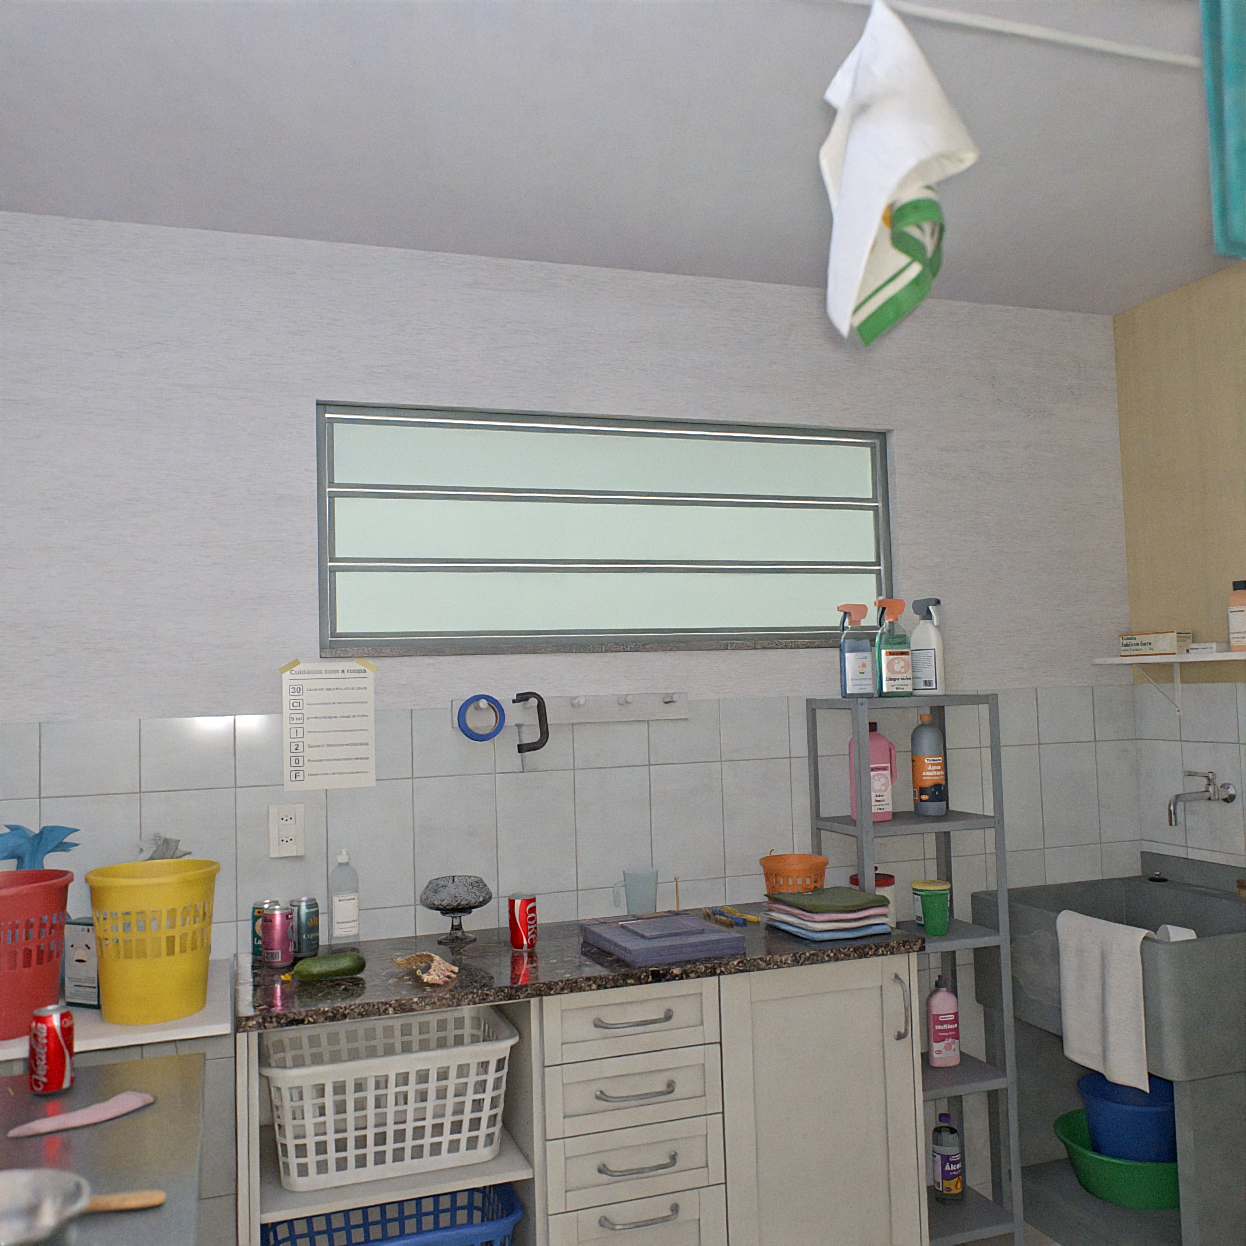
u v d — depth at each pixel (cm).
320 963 235.0
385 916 275.2
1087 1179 301.1
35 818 252.3
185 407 268.1
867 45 133.3
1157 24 197.5
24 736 252.6
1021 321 347.0
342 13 187.3
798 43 200.1
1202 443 326.2
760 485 321.6
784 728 312.5
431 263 289.3
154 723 261.3
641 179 252.0
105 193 250.9
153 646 262.6
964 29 197.3
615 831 295.1
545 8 187.6
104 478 261.5
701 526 315.0
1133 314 350.4
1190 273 322.2
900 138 125.0
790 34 197.2
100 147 230.1
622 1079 238.4
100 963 213.3
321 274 280.2
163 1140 155.3
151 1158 149.3
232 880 264.6
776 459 323.7
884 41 130.8
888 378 330.6
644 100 218.0
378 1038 262.3
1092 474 352.0
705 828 303.1
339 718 274.4
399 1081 262.1
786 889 300.2
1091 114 228.7
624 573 306.9
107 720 258.2
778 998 250.0
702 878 302.0
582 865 291.6
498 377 293.0
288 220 268.1
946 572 332.7
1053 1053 326.4
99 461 261.4
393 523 287.8
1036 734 338.9
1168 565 338.4
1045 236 291.8
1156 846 343.4
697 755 303.7
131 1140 155.6
